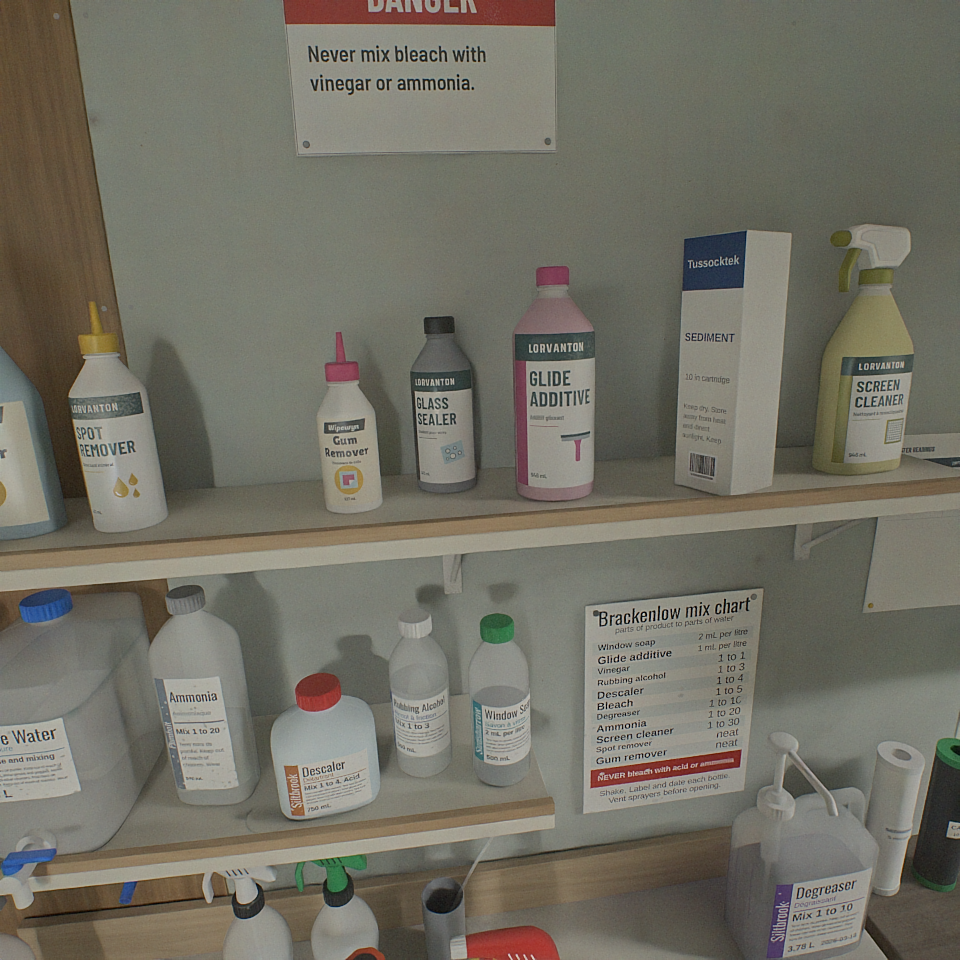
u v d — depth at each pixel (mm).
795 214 784
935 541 933
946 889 971
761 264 596
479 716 691
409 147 704
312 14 658
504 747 692
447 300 756
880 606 952
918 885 987
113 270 700
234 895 751
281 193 702
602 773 956
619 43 707
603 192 747
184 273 710
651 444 837
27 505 600
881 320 670
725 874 1024
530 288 765
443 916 856
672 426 835
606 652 901
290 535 552
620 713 932
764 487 673
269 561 556
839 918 857
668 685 930
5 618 784
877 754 950
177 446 758
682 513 597
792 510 612
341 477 632
